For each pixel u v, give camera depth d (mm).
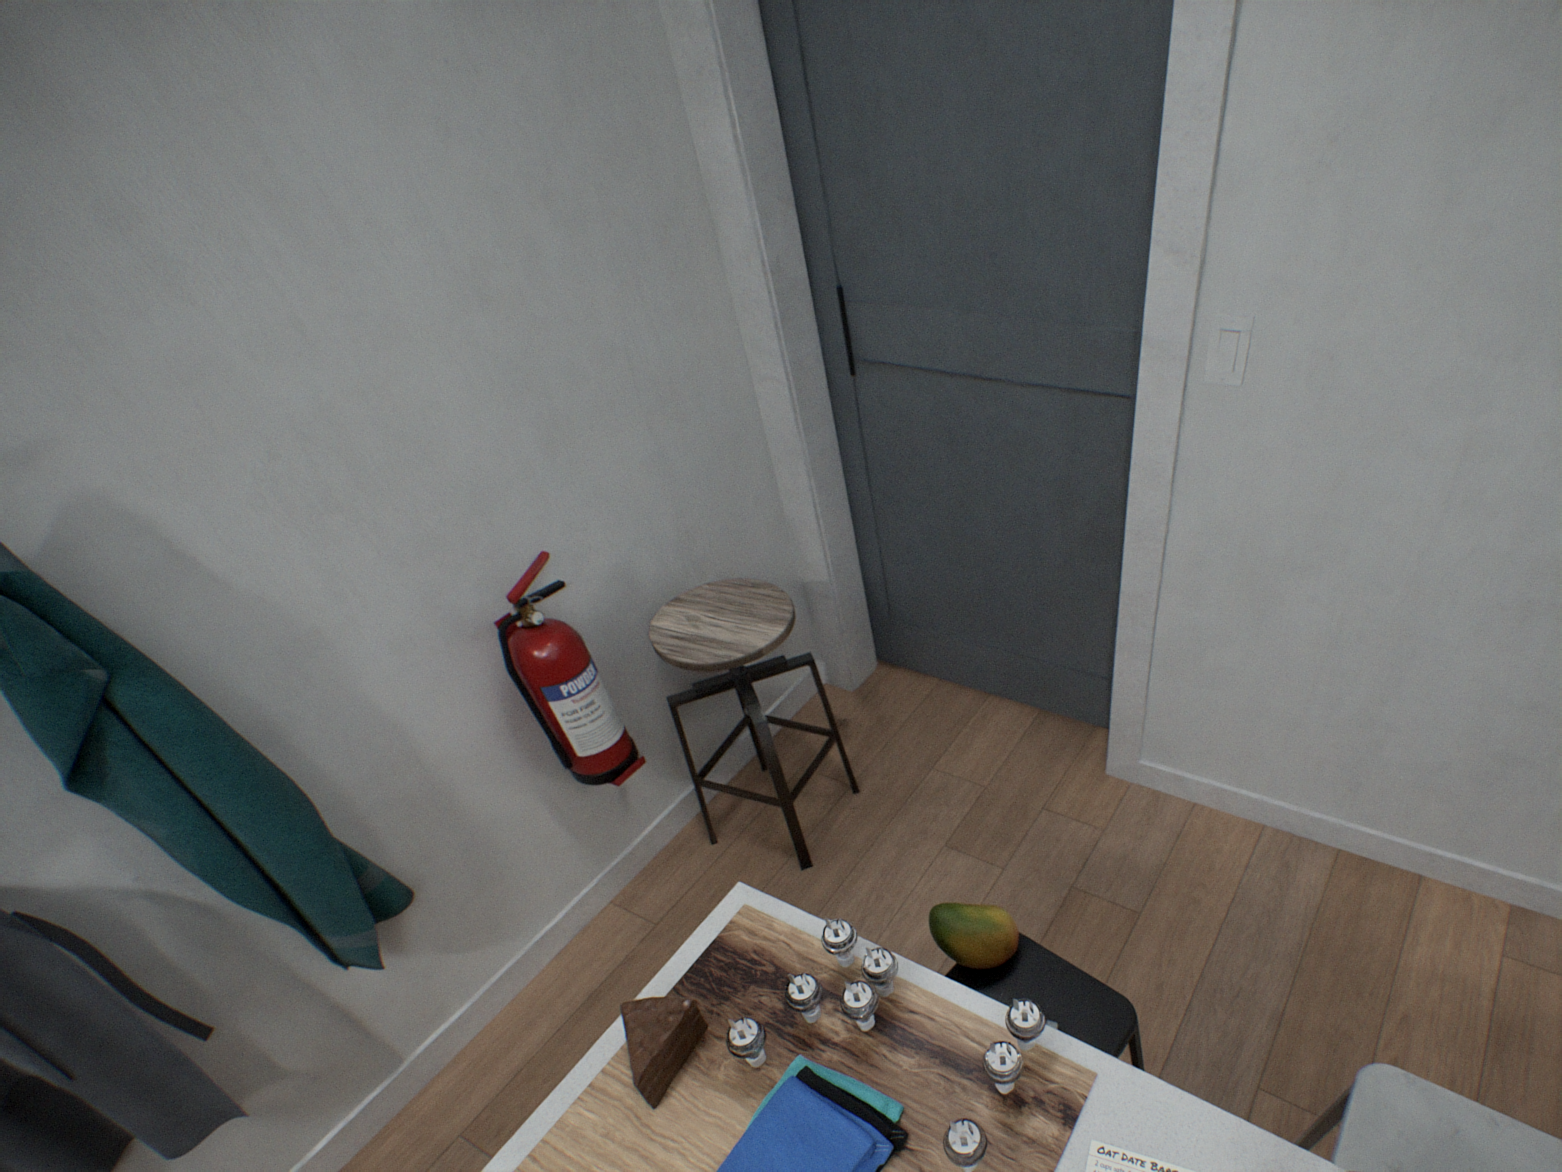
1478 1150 1124
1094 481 2104
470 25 1494
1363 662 1887
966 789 2511
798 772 2624
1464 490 1578
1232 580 1911
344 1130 1896
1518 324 1398
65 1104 1449
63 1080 1352
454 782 1856
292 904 1589
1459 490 1582
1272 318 1550
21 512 1220
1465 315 1421
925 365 2122
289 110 1330
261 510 1430
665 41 1786
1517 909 2089
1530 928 2052
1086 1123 923
